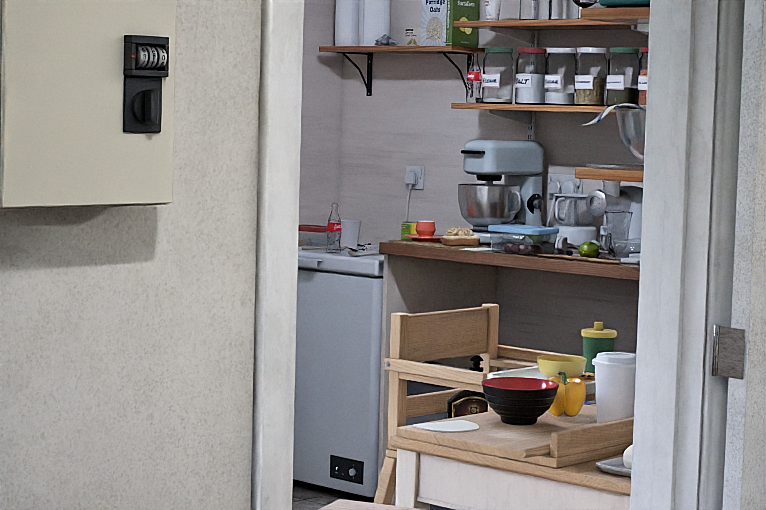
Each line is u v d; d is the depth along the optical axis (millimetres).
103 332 1832
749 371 2626
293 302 2017
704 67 2661
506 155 5868
